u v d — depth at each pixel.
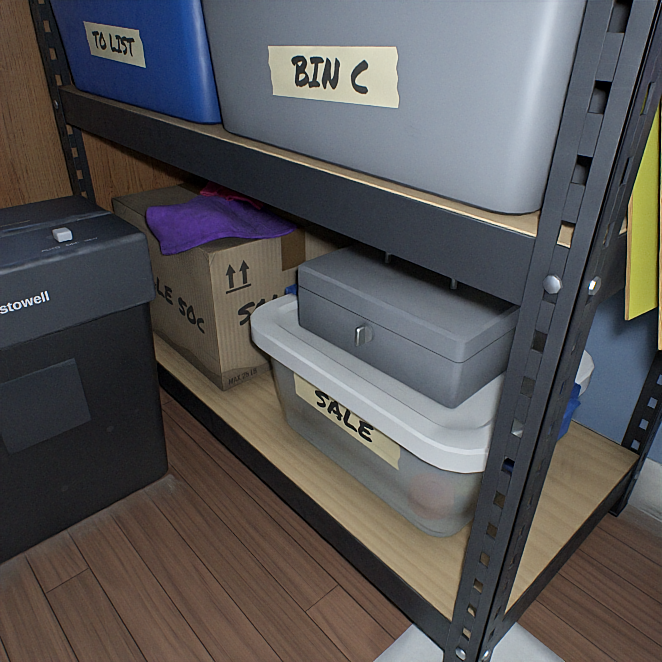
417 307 0.592
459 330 0.552
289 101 0.493
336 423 0.692
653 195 0.358
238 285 0.823
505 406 0.407
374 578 0.649
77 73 0.815
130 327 0.702
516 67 0.325
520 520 0.447
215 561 0.734
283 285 0.884
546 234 0.337
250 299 0.850
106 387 0.716
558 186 0.321
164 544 0.756
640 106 0.285
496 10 0.320
